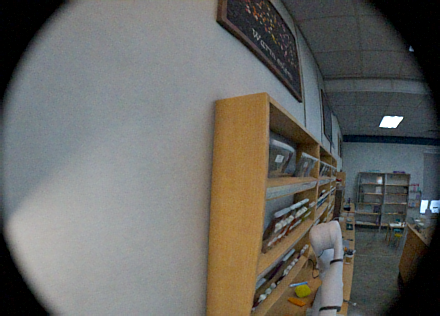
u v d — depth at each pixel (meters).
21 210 0.181
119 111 0.324
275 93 0.886
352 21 1.118
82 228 0.270
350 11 1.002
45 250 0.207
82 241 0.267
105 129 0.305
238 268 0.469
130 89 0.337
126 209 0.343
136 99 0.350
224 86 0.569
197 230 0.498
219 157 0.520
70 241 0.248
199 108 0.490
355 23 1.127
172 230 0.433
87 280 0.262
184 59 0.439
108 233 0.310
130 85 0.336
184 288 0.459
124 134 0.336
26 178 0.192
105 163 0.309
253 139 0.464
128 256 0.340
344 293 0.944
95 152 0.293
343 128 5.080
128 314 0.318
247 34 0.649
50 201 0.226
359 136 5.567
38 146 0.208
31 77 0.179
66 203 0.249
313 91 1.699
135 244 0.355
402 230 4.088
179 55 0.425
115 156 0.324
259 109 0.457
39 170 0.211
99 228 0.296
